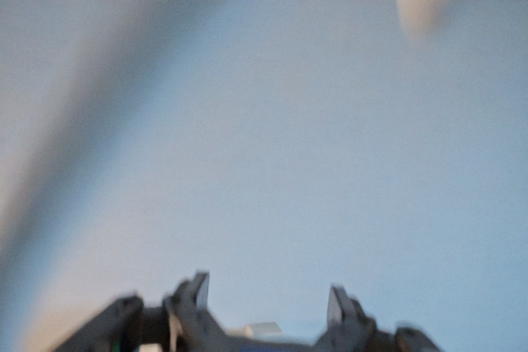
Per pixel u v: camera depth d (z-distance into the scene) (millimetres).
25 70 557
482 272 1012
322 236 802
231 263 734
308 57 720
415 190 876
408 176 861
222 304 742
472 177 937
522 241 1052
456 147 900
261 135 711
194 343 128
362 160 806
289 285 792
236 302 753
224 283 736
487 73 896
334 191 794
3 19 537
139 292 677
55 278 621
